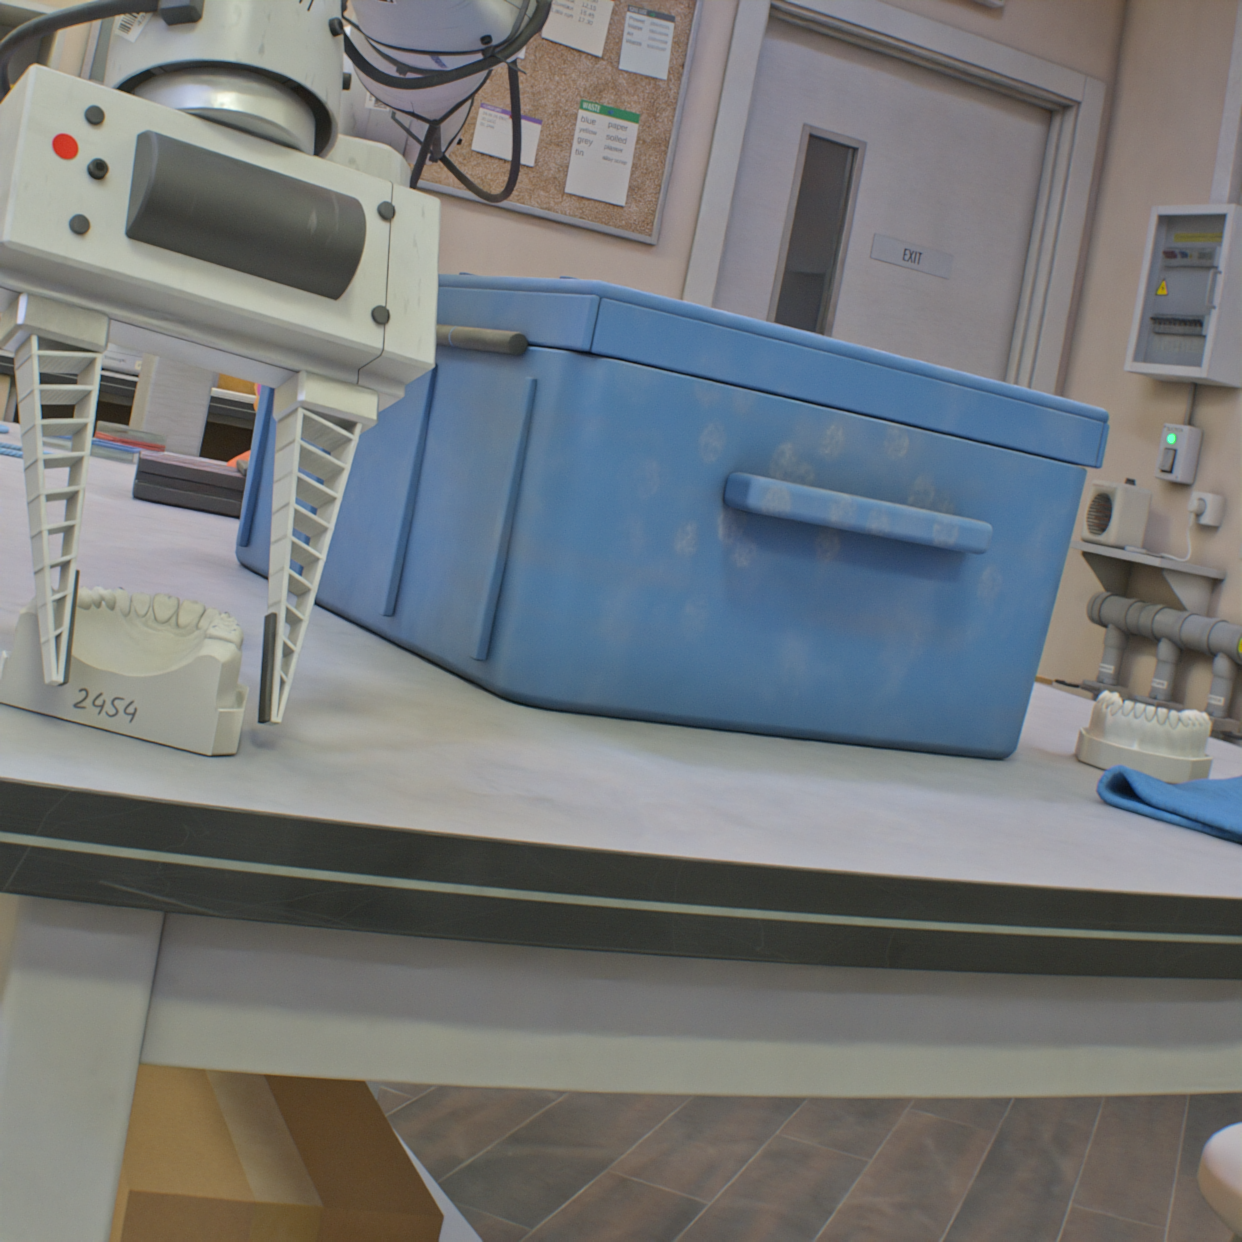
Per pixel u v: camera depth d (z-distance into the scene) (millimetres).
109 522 1110
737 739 733
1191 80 4369
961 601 786
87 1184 485
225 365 561
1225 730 3837
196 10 548
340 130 1323
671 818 546
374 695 668
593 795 560
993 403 780
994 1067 600
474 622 744
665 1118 2657
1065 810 700
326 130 597
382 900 465
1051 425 795
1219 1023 637
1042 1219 2456
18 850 431
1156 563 3934
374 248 573
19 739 474
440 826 477
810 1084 574
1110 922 551
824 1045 574
